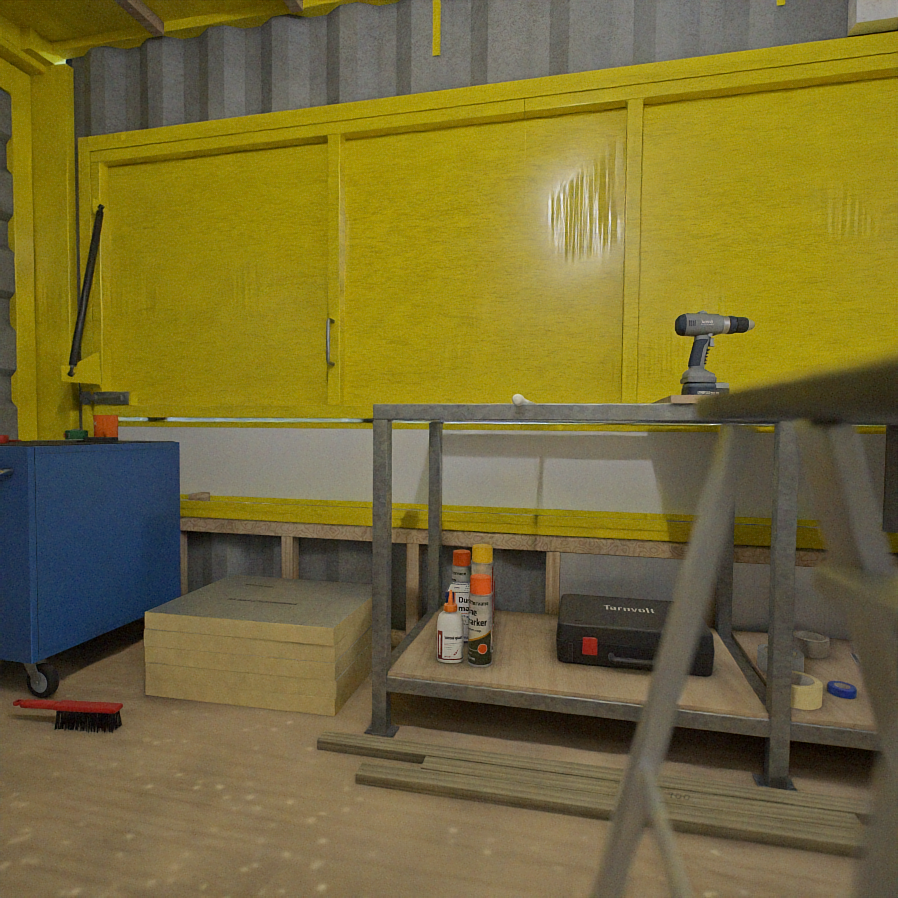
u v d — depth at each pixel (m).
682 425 1.937
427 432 2.150
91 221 2.422
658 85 1.891
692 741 1.494
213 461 2.391
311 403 2.273
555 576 1.978
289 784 1.299
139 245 2.430
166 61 2.324
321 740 1.437
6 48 2.288
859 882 0.202
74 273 2.487
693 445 1.942
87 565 1.813
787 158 1.856
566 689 1.402
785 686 1.276
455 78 2.086
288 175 2.261
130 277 2.446
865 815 1.180
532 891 1.005
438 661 1.564
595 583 1.950
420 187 2.140
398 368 2.185
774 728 1.284
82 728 1.520
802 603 1.805
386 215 2.174
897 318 1.801
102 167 2.418
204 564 2.396
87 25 2.314
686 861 1.078
